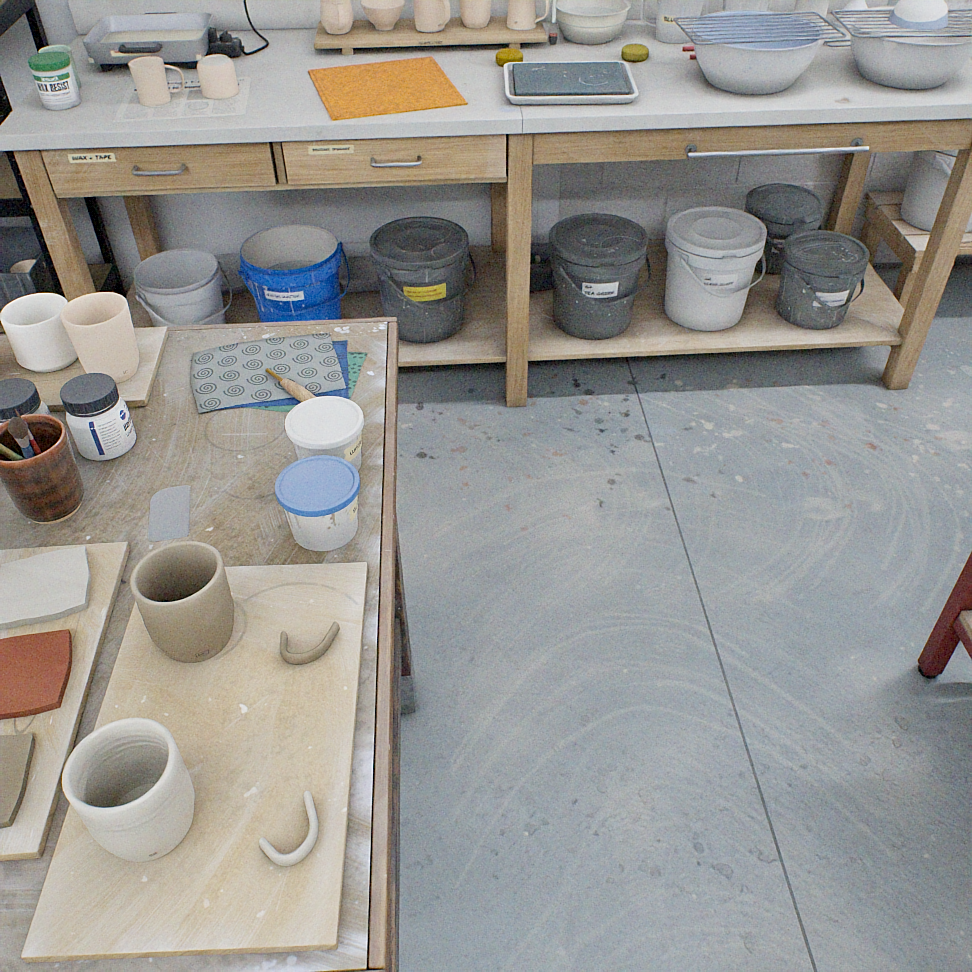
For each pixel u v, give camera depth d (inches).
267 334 53.60
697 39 84.02
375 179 87.45
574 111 84.36
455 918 63.86
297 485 39.69
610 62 90.98
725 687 77.86
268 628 36.83
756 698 77.01
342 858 29.79
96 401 43.17
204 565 35.81
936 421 104.29
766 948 62.20
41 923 28.33
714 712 76.04
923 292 99.99
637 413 105.89
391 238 101.59
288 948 27.89
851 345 104.81
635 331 106.47
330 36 97.32
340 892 29.01
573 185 118.94
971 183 91.79
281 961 27.89
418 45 96.44
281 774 32.02
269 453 45.62
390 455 45.45
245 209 118.29
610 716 75.84
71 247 90.35
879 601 84.71
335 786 31.67
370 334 53.50
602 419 105.12
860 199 122.78
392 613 38.27
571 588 86.23
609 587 86.28
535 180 118.14
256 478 44.24
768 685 77.97
